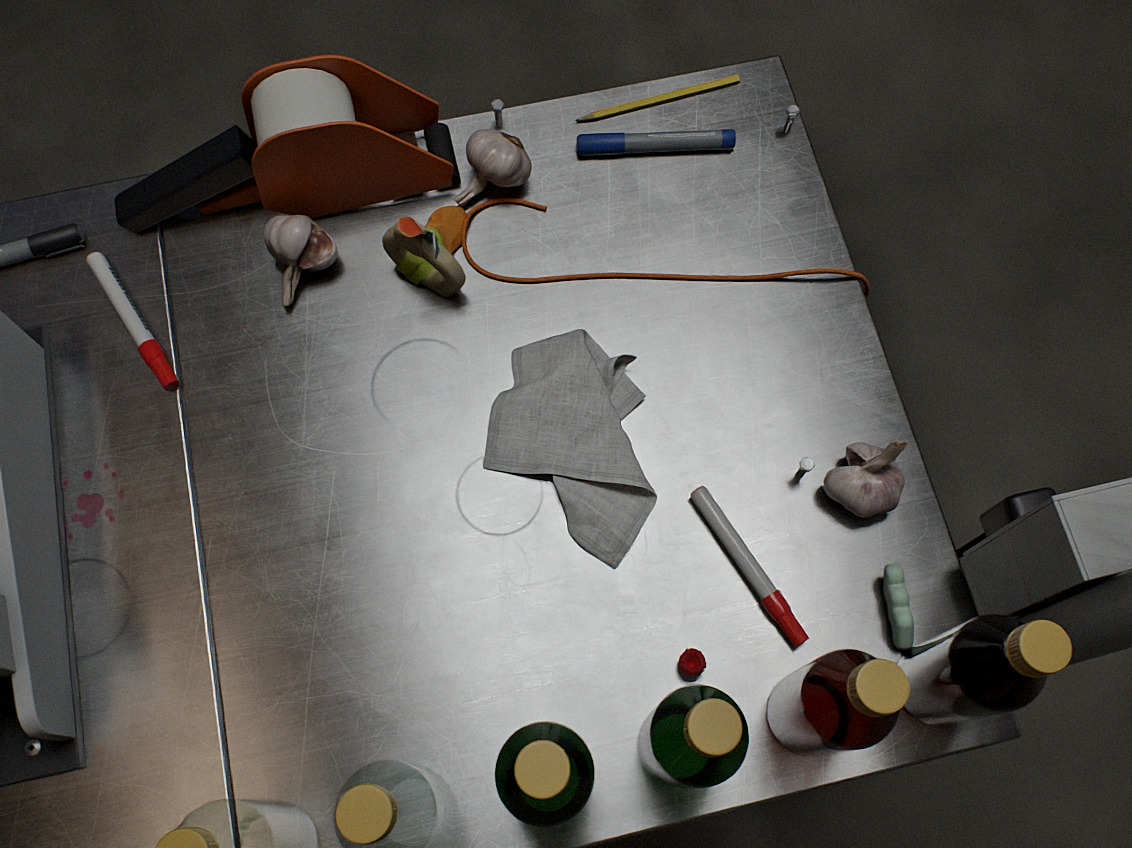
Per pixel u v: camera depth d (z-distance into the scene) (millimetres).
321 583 790
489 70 1958
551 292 870
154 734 754
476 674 770
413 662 772
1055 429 1744
